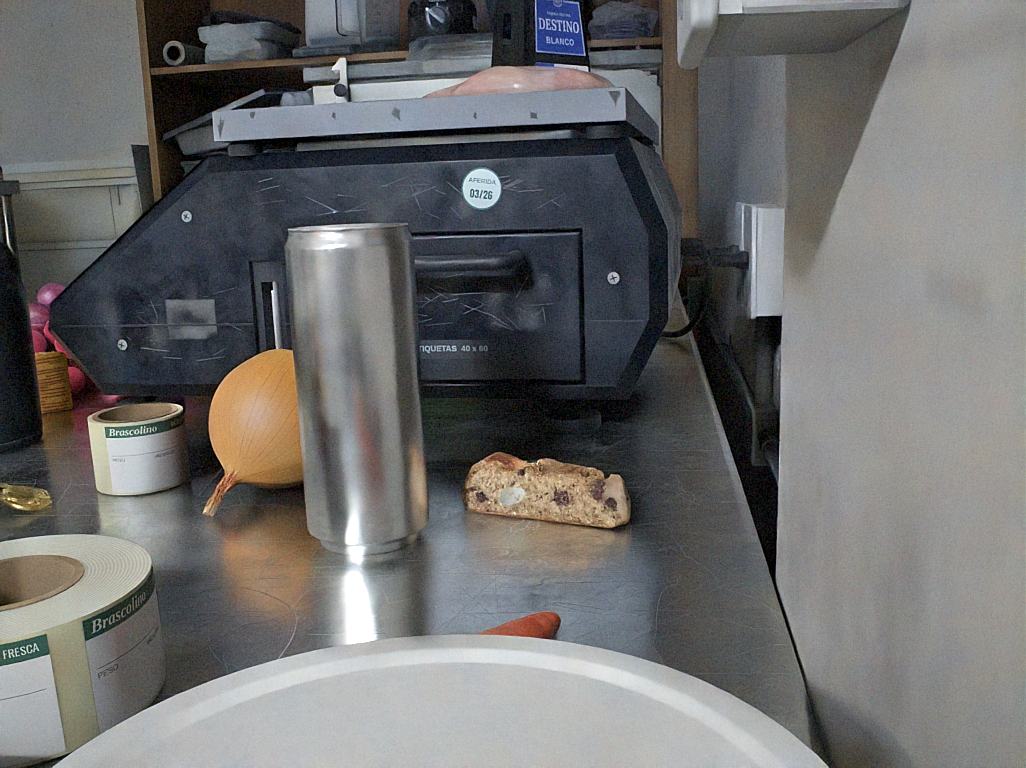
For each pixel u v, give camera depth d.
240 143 0.599
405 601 0.379
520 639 0.177
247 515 0.488
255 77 2.972
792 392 0.355
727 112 1.729
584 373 0.618
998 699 0.145
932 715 0.180
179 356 0.632
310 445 0.421
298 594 0.389
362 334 0.404
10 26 3.290
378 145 0.618
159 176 2.841
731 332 1.706
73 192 3.010
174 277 0.621
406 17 3.096
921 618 0.188
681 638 0.340
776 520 1.130
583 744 0.146
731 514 0.464
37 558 0.323
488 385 0.595
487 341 0.590
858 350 0.244
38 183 3.008
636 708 0.155
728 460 0.555
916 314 0.191
